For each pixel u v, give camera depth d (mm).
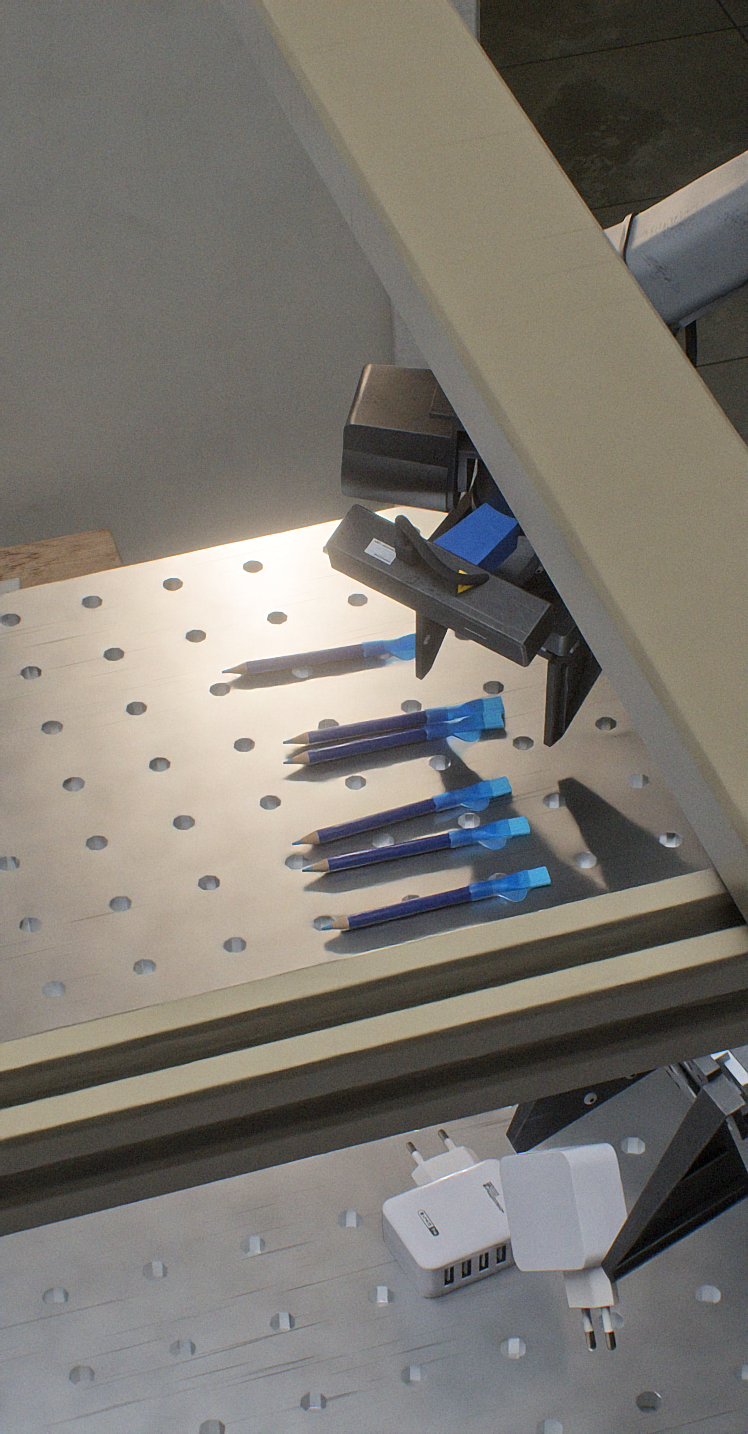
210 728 2072
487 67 668
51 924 1956
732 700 535
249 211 2632
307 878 1978
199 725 2074
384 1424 1702
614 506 570
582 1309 1522
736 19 4115
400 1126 518
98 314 2655
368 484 1913
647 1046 524
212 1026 511
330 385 2758
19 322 2640
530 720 2070
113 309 2656
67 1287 1769
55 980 1925
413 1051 508
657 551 562
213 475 2784
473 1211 1767
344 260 2685
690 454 580
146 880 1980
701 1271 1767
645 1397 1716
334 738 2056
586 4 4147
